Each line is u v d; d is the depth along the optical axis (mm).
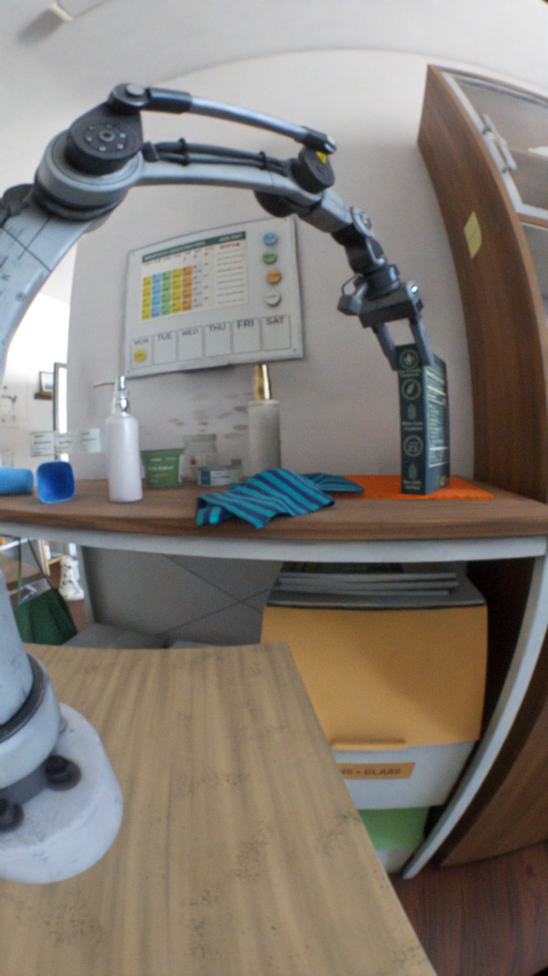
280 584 531
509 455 486
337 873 99
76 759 142
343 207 279
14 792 96
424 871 378
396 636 424
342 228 303
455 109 296
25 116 637
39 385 2692
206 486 615
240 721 240
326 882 93
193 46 510
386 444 718
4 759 89
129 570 920
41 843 77
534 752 290
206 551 368
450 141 386
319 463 759
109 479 464
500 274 412
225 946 52
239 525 342
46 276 144
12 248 127
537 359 361
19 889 55
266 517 320
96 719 229
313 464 763
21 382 2476
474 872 314
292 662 323
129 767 182
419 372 385
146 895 81
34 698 126
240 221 717
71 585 2044
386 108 558
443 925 189
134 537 389
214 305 761
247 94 644
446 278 630
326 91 586
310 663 437
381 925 56
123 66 549
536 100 206
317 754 199
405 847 377
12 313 118
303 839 127
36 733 111
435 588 463
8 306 116
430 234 619
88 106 729
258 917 73
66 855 84
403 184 609
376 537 311
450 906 240
